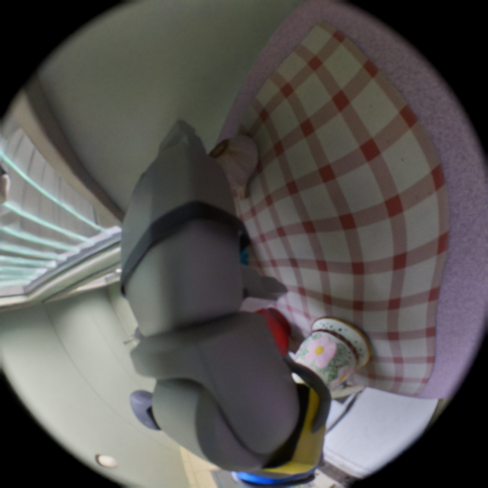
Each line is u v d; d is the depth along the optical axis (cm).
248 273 9.5
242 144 10.9
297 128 8.4
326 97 5.3
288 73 6.0
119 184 22.5
